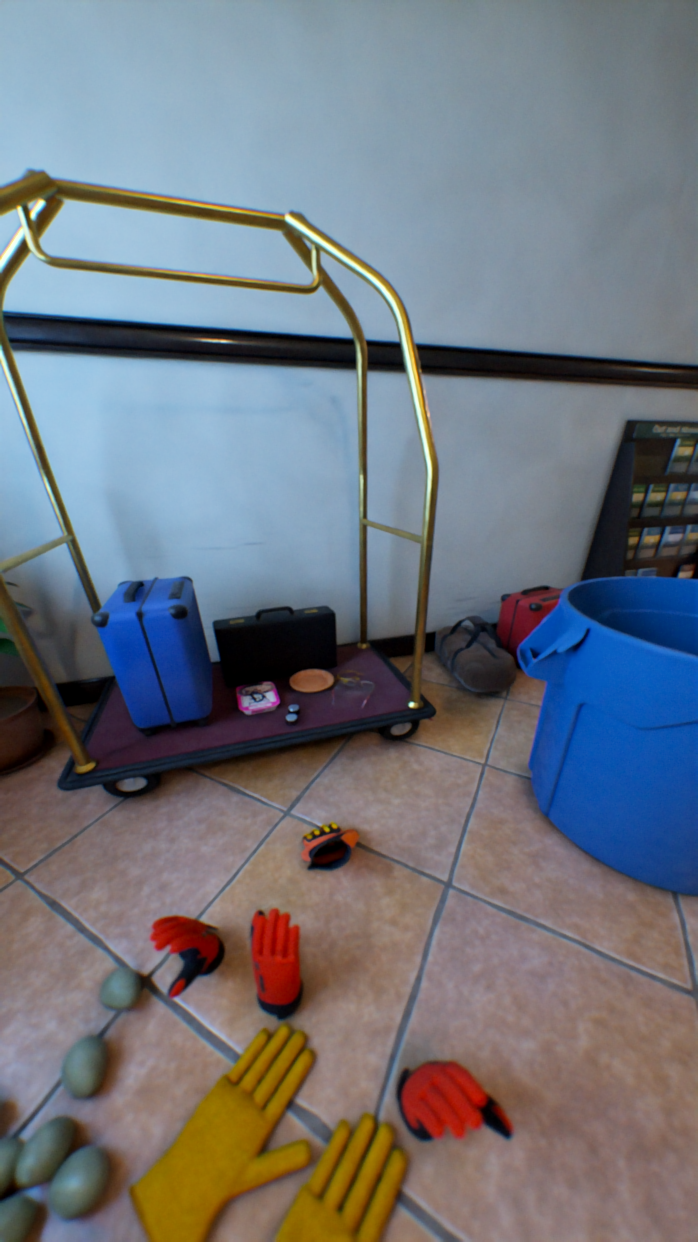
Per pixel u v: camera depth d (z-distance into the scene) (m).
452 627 1.817
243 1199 0.520
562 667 0.892
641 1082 0.614
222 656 1.362
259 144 1.070
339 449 1.494
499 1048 0.652
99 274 1.095
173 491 1.396
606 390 1.702
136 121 0.990
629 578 1.089
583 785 0.919
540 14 1.112
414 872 0.939
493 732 1.432
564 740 0.931
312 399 1.390
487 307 1.417
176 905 0.875
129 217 1.062
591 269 1.460
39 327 1.092
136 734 1.186
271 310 1.242
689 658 0.635
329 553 1.677
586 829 0.947
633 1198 0.517
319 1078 0.623
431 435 0.929
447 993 0.721
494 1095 0.603
